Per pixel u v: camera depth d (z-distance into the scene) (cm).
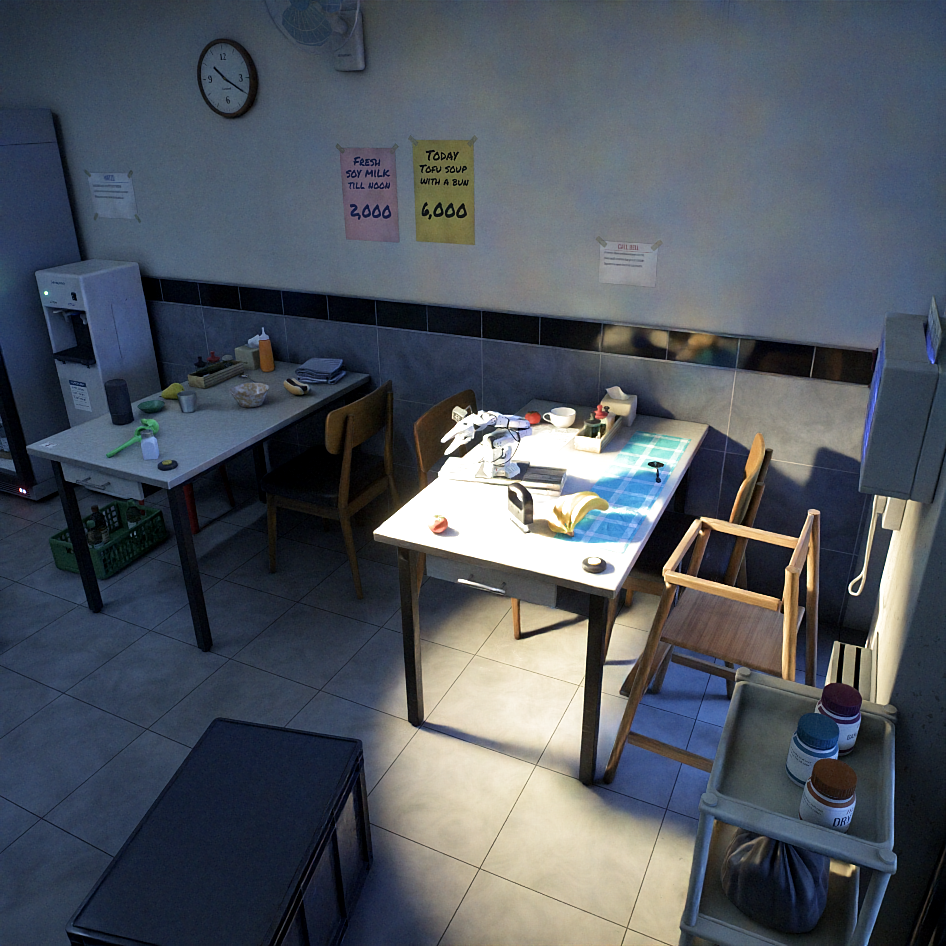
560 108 272.5
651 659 212.7
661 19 248.2
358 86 301.9
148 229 376.9
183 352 397.1
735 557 247.5
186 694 269.8
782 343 269.5
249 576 337.8
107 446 279.8
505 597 321.3
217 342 384.2
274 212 341.3
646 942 187.3
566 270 294.1
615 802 225.9
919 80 225.0
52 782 234.2
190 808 173.3
